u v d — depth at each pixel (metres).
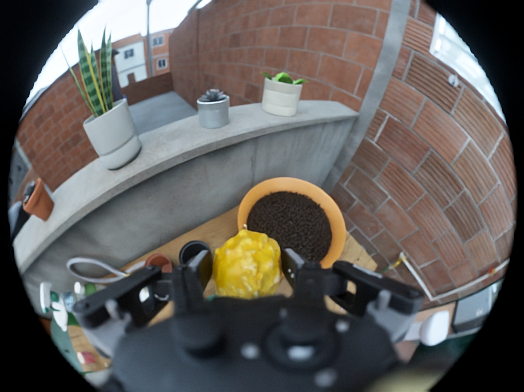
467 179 0.265
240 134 0.353
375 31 0.309
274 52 0.910
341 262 0.076
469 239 0.272
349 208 1.103
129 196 0.273
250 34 0.933
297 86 0.365
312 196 0.549
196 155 0.315
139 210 0.319
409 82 0.361
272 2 0.536
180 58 2.792
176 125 0.356
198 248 0.418
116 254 0.332
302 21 0.556
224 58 1.439
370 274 0.057
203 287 0.085
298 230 0.460
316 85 0.843
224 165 0.423
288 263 0.104
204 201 0.475
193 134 0.325
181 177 0.352
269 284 0.099
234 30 1.019
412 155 0.542
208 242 0.474
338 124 0.669
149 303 0.055
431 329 0.389
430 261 0.553
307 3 0.411
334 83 0.733
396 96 0.468
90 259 0.229
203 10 1.058
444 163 0.380
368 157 0.800
